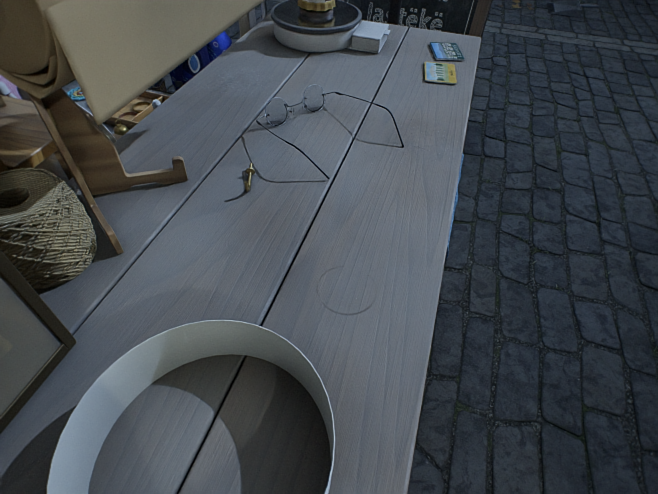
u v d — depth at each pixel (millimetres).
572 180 1721
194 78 639
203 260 391
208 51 1771
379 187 473
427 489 930
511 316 1251
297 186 470
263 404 300
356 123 565
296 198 456
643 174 1769
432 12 1439
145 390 305
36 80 287
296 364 295
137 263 386
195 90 613
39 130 591
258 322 347
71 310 349
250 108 583
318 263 393
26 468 268
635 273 1389
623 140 1941
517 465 968
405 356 330
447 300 1288
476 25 1406
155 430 286
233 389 307
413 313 358
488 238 1475
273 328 343
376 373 319
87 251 369
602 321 1249
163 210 436
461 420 1037
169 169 456
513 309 1269
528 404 1069
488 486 944
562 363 1151
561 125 2017
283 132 544
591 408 1072
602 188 1690
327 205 449
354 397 306
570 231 1511
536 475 956
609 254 1440
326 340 337
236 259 393
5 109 626
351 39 731
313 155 511
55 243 336
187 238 410
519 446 997
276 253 400
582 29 2897
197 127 546
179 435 284
